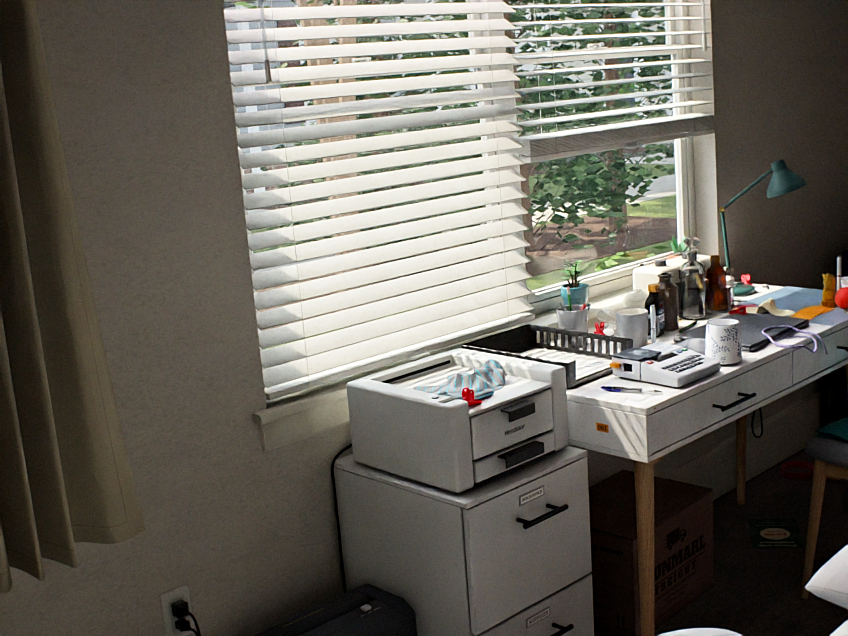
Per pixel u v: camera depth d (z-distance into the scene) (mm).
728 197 3637
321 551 2617
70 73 2072
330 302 2587
